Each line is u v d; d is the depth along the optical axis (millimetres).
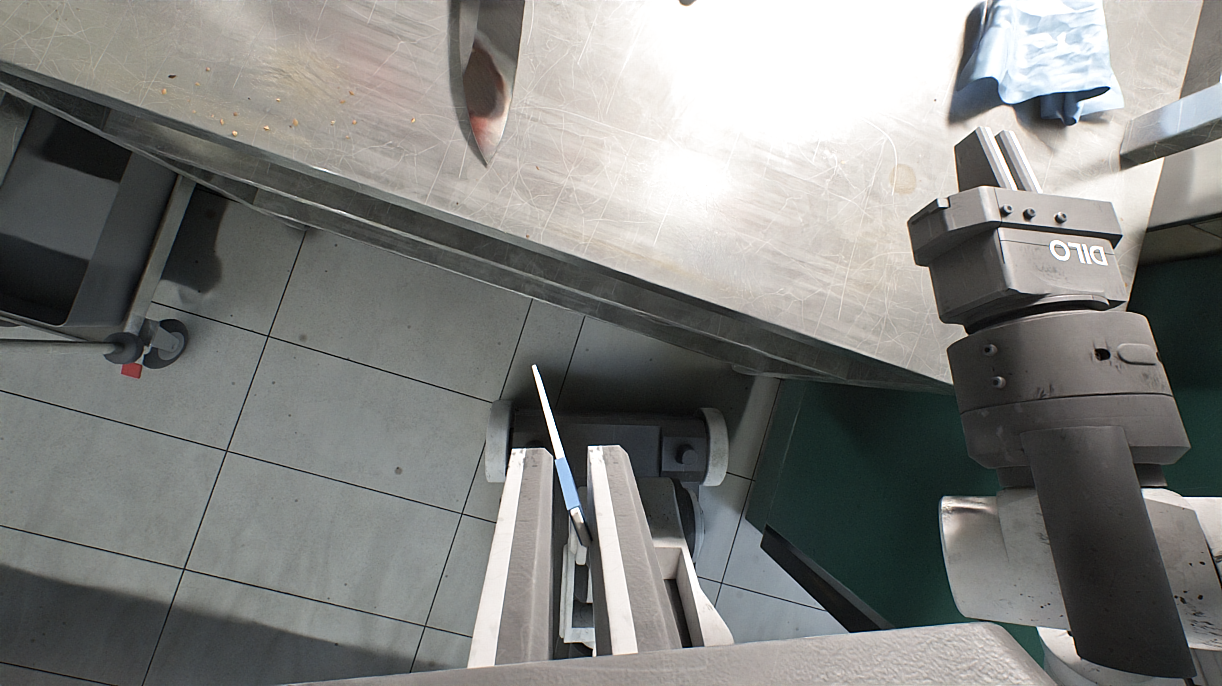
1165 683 247
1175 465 487
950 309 284
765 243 434
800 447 1172
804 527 1056
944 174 459
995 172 291
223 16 379
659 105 424
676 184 425
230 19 380
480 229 422
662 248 422
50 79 368
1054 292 252
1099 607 192
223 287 1196
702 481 1193
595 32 418
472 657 56
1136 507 195
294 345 1214
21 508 1129
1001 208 261
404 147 395
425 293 1258
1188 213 475
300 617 1203
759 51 437
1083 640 197
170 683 1162
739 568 1354
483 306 1277
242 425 1195
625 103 420
